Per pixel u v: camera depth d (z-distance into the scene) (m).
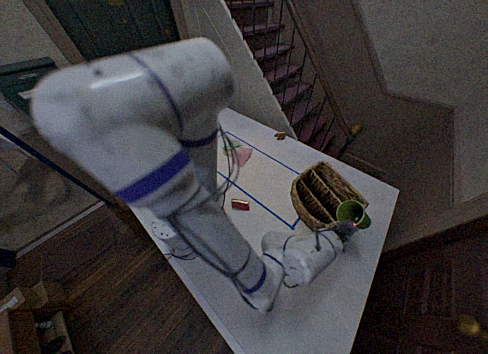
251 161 1.271
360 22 1.429
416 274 0.829
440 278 0.703
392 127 1.750
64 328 1.144
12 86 0.909
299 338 0.630
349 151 2.246
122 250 1.562
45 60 0.991
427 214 0.925
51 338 1.109
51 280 1.389
